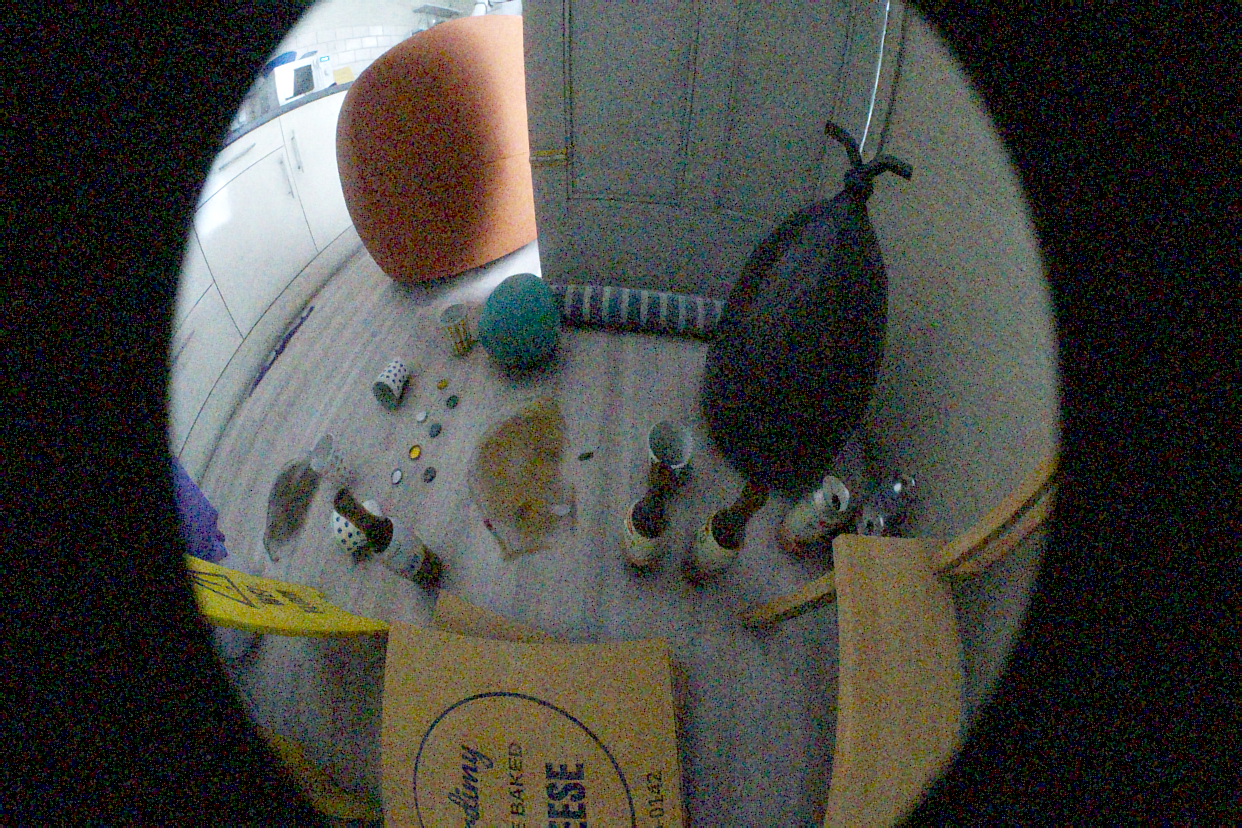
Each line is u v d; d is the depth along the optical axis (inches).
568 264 32.47
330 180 35.38
